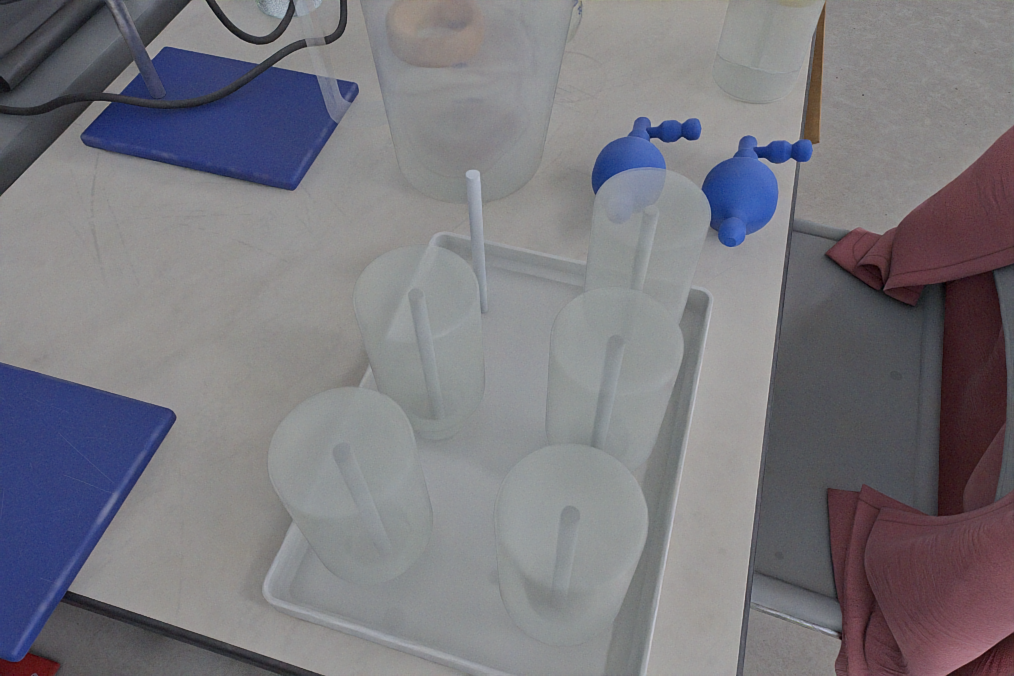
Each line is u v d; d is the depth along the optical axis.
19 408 0.474
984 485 0.745
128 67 0.702
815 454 0.765
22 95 0.696
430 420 0.478
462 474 0.456
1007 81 1.815
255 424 0.482
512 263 0.549
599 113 0.658
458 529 0.436
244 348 0.517
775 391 0.812
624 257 0.561
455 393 0.489
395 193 0.603
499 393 0.489
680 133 0.603
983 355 0.887
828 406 0.798
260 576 0.426
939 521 0.643
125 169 0.622
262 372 0.505
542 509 0.443
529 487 0.451
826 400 0.803
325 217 0.588
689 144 0.633
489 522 0.438
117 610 0.418
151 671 1.071
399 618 0.408
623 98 0.669
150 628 0.419
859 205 1.585
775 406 0.801
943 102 1.774
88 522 0.430
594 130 0.645
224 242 0.574
